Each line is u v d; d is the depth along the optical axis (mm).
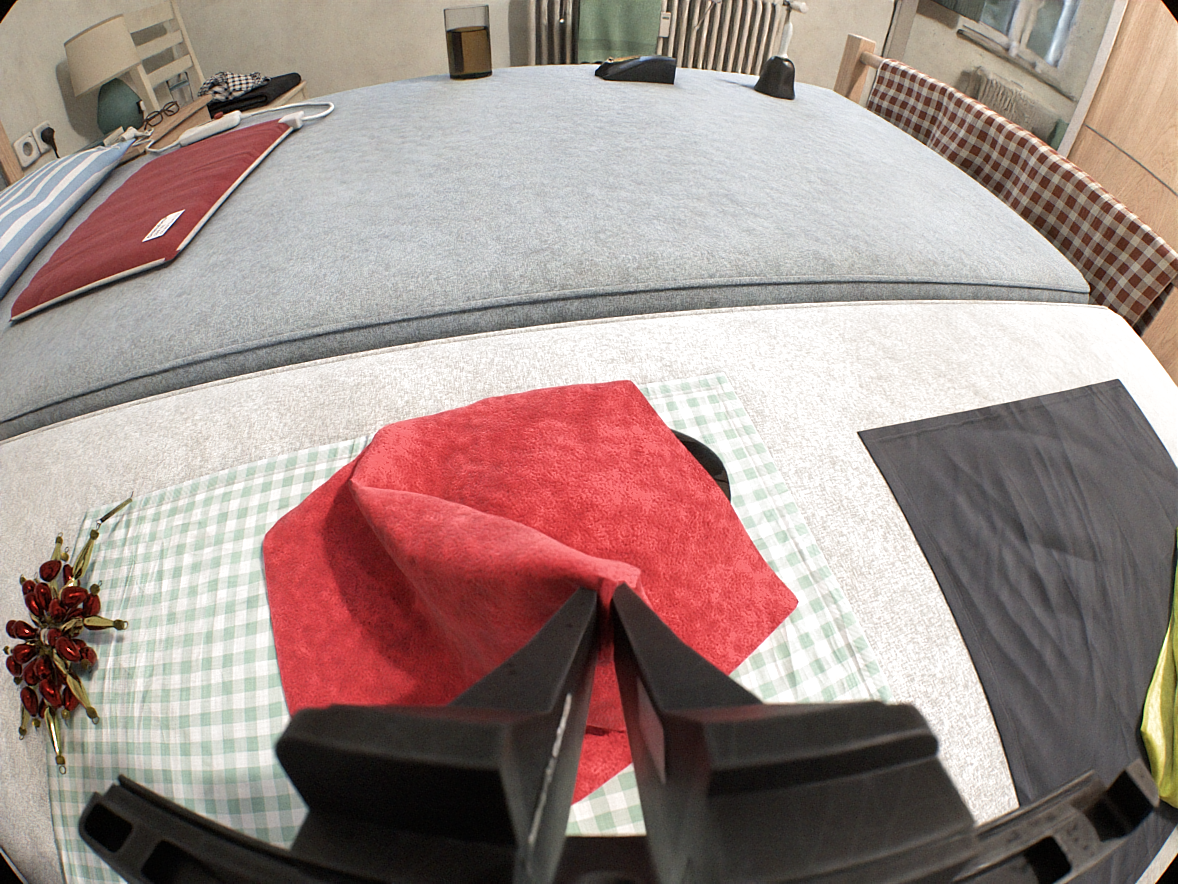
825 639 168
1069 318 343
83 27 554
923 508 207
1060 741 130
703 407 238
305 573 172
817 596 179
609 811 132
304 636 160
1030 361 289
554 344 266
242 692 144
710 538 178
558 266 318
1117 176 824
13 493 182
